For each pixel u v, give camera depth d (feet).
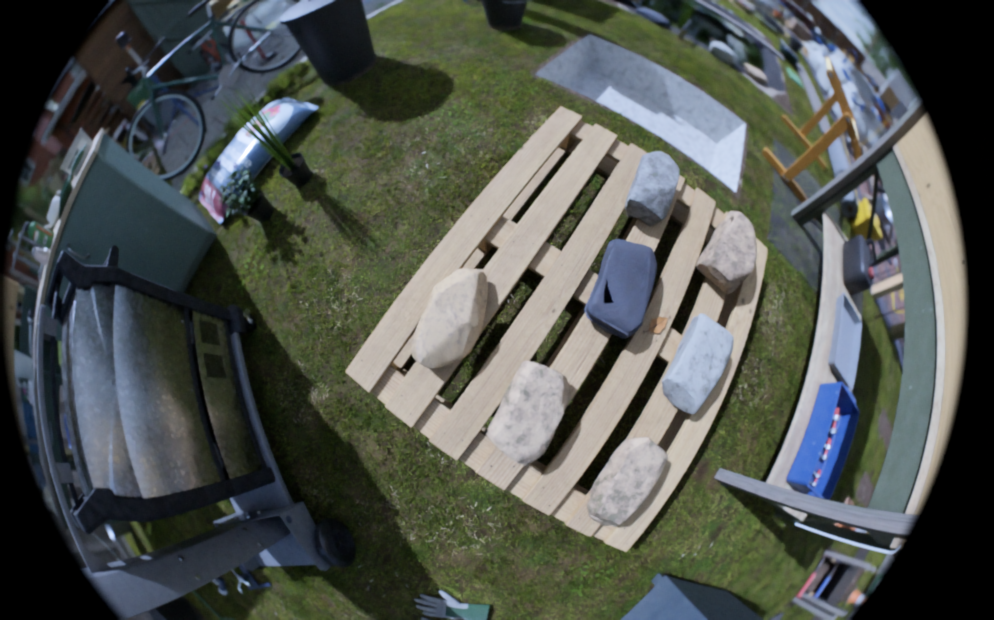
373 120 3.941
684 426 2.392
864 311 2.819
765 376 2.828
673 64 4.239
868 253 1.893
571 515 2.287
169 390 1.582
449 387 3.037
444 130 3.794
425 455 2.881
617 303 2.400
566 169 3.035
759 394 2.771
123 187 1.582
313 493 2.779
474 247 2.864
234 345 2.781
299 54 4.913
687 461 2.287
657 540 2.469
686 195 3.011
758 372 2.852
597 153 3.081
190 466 1.448
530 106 3.871
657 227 2.845
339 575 2.494
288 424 2.984
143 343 1.427
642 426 2.411
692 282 3.162
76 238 1.061
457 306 2.436
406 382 2.602
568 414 2.920
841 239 2.511
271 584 2.361
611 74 4.985
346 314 3.258
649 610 1.839
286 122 3.711
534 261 2.882
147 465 1.004
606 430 2.428
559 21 4.624
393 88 4.134
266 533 1.927
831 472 1.584
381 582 2.481
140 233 2.147
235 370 2.636
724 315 2.988
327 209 3.603
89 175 0.959
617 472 2.067
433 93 4.032
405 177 3.642
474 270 2.633
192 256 3.240
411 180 3.614
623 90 4.996
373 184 3.635
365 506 2.734
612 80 5.082
